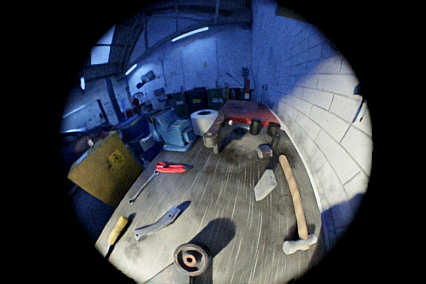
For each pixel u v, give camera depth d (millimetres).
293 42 190
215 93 2556
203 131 467
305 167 258
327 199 112
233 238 134
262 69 1100
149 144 1294
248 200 211
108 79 922
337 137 117
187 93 2770
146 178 273
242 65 2252
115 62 1828
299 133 364
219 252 108
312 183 211
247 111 769
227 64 2363
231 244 122
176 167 310
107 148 632
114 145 738
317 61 116
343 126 91
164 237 127
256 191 216
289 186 209
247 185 249
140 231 111
